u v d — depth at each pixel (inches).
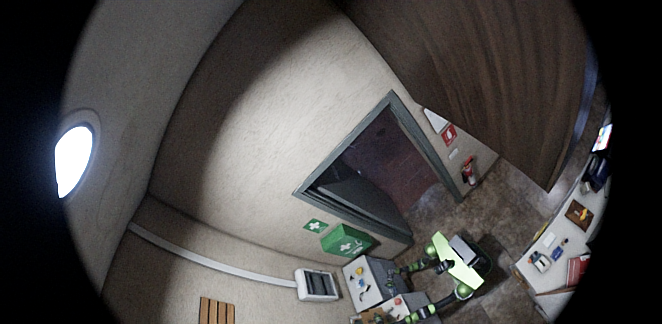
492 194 77.99
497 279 54.51
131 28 7.65
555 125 10.39
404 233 95.42
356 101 45.06
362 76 42.32
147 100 17.98
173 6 11.11
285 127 43.49
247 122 40.30
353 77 41.91
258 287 47.76
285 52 35.43
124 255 22.88
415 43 24.30
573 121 7.87
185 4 12.74
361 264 78.64
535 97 11.27
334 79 41.04
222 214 50.81
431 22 17.30
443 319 60.46
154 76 16.48
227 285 40.85
